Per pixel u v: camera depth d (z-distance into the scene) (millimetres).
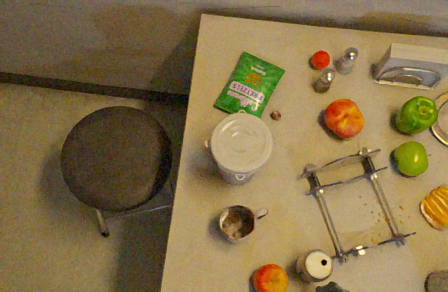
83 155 1580
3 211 1994
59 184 2024
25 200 2006
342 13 1365
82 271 1937
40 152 2057
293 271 1221
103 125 1606
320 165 1290
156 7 1442
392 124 1321
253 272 1219
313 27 1393
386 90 1346
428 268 1228
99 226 1982
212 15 1400
